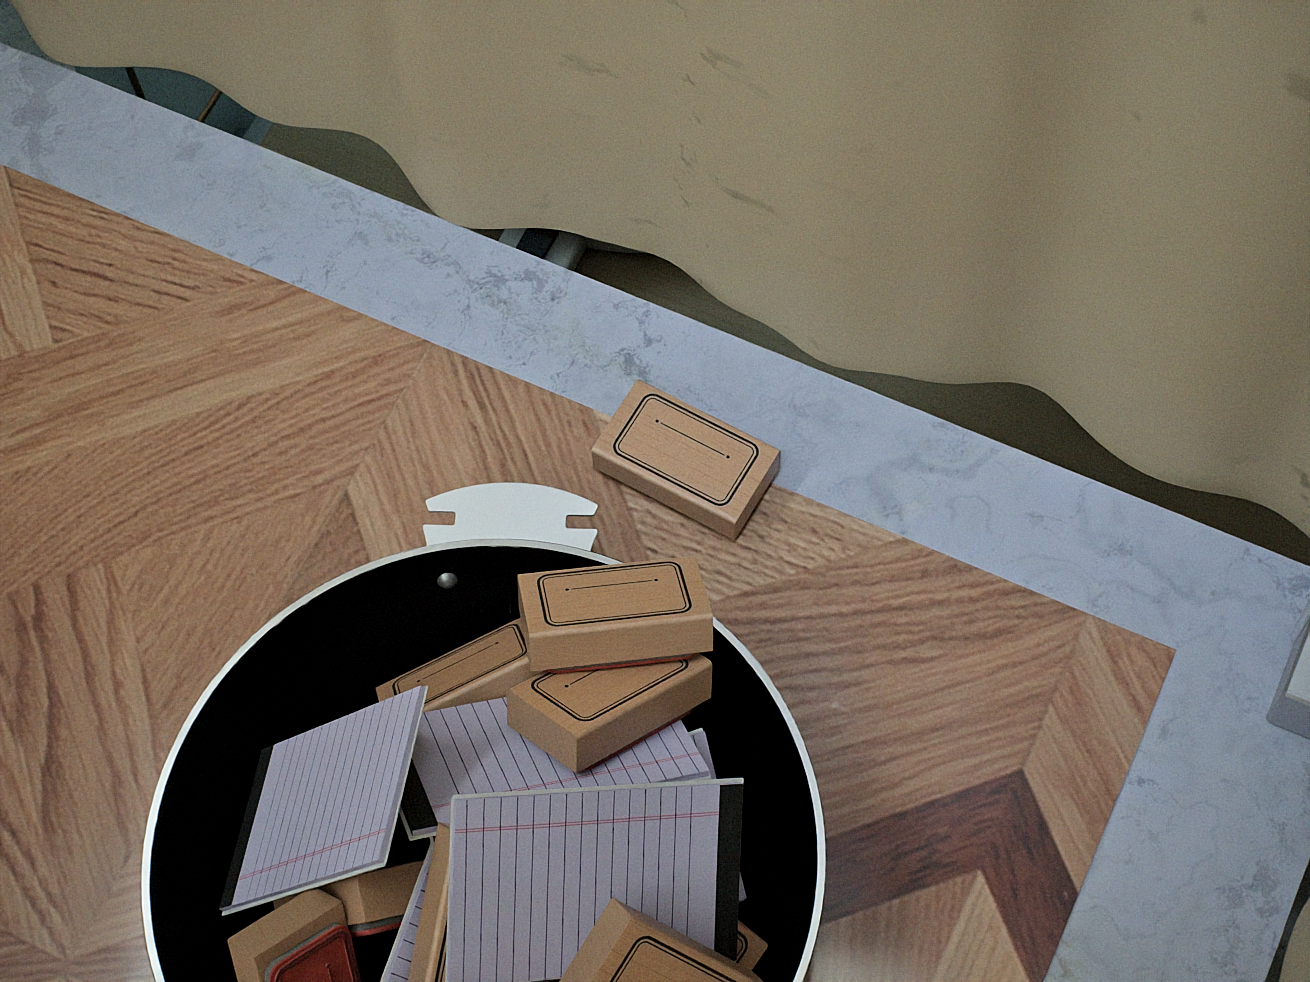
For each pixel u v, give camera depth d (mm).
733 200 1019
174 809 954
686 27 928
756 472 1041
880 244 988
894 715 1015
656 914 910
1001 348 1057
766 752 974
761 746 976
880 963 968
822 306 1048
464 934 875
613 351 1099
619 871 902
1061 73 861
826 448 1074
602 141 1044
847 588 1042
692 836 915
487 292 1114
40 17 1145
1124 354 997
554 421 1082
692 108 978
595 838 896
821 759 1007
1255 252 881
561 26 973
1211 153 846
